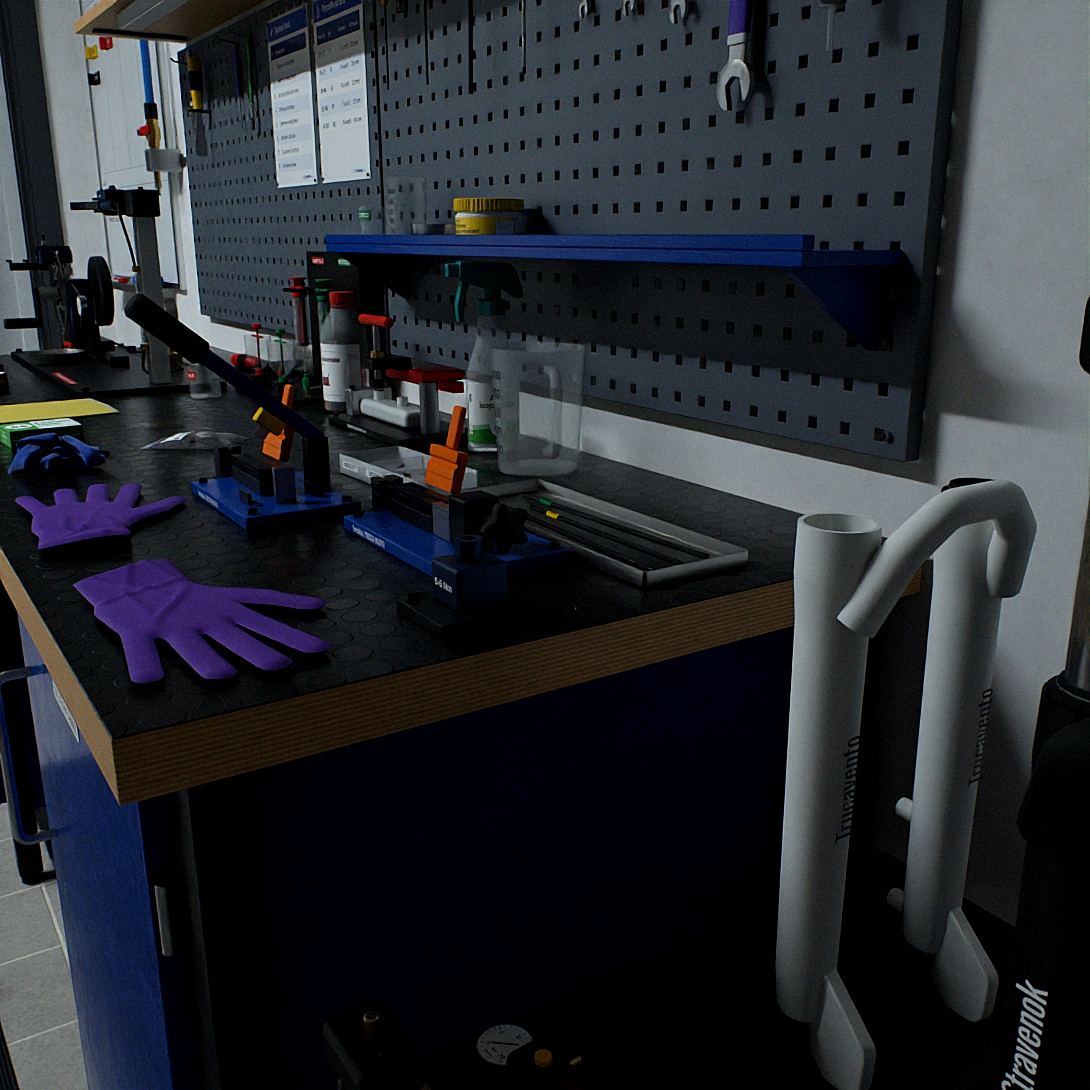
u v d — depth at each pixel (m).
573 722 0.813
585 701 0.814
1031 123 0.778
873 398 0.909
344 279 1.707
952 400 0.870
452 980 0.807
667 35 1.052
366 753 0.719
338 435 1.406
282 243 2.017
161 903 0.669
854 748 0.640
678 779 0.890
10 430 1.318
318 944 0.733
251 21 1.975
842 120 0.892
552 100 1.229
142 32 2.251
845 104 0.887
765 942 0.842
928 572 0.916
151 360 1.798
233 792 0.628
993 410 0.840
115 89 2.920
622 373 1.197
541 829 0.820
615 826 0.863
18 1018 1.648
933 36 0.809
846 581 0.601
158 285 1.776
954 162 0.835
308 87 1.799
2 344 3.787
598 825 0.852
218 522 0.983
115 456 1.275
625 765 0.853
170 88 2.536
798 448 1.021
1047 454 0.808
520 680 0.700
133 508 0.999
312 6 1.736
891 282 0.876
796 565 0.621
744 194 0.998
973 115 0.816
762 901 0.990
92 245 3.340
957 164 0.833
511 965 0.836
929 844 0.735
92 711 0.601
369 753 0.720
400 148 1.559
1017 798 0.877
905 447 0.890
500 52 1.303
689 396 1.108
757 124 0.971
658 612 0.752
